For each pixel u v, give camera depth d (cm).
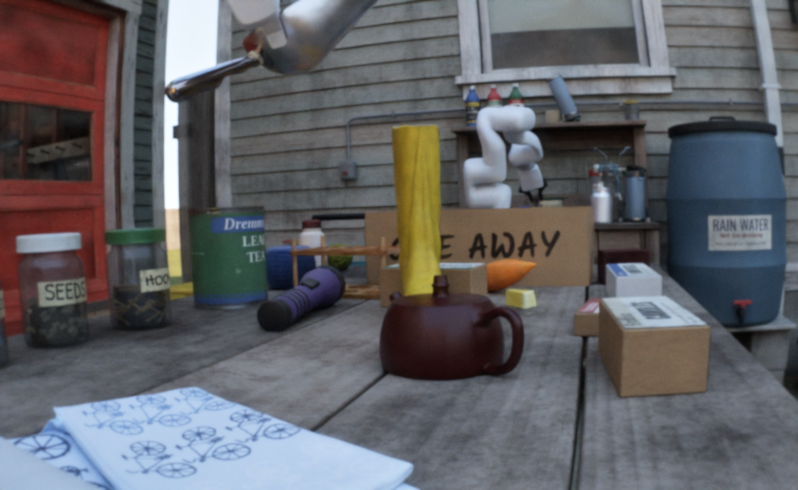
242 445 26.5
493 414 34.4
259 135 351.3
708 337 33.9
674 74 270.9
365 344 55.1
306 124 340.5
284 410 36.3
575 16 301.9
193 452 25.9
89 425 26.8
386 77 324.0
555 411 34.1
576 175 296.0
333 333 60.5
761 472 21.8
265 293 81.2
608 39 331.7
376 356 50.3
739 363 39.5
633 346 35.0
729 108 267.8
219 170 358.5
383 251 82.5
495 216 91.7
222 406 31.9
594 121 270.9
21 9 236.2
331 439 26.6
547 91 295.6
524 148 241.6
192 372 46.0
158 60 326.4
